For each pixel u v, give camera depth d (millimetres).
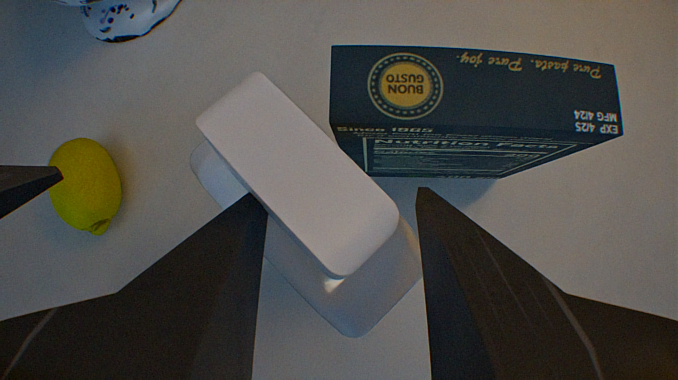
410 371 327
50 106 378
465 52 157
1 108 385
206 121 69
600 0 348
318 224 65
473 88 156
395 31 357
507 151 205
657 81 335
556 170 335
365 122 157
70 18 389
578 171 333
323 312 94
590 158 334
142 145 364
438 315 69
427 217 81
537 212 333
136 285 55
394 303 104
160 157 361
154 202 357
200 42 370
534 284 56
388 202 67
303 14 365
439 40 354
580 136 159
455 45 352
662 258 318
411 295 334
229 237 69
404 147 205
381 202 67
